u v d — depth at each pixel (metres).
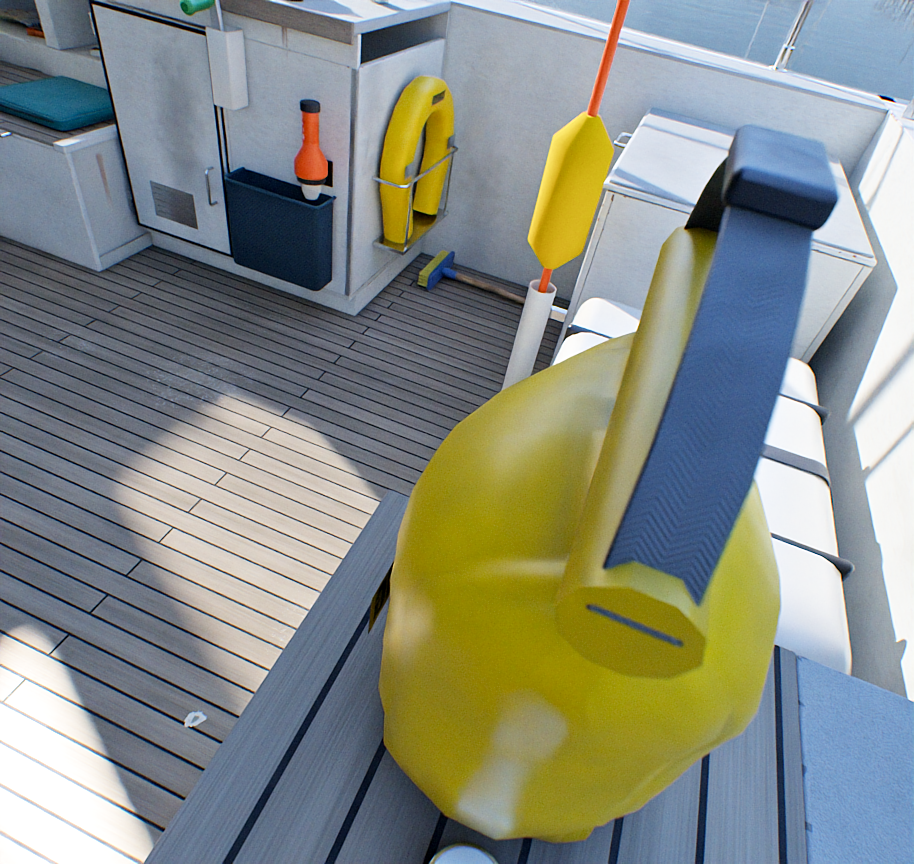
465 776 0.287
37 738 1.109
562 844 0.369
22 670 1.190
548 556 0.198
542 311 1.592
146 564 1.397
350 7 1.719
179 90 1.877
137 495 1.532
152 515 1.495
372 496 1.647
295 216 1.893
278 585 1.409
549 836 0.337
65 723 1.134
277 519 1.544
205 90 1.845
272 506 1.571
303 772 0.376
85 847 1.006
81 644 1.243
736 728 0.222
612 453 0.167
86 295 2.106
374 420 1.868
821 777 0.423
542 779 0.260
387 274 2.424
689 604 0.126
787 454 1.057
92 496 1.509
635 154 1.616
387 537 0.514
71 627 1.266
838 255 1.357
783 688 0.468
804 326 1.478
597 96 1.261
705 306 0.136
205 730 1.162
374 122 1.866
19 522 1.425
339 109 1.750
